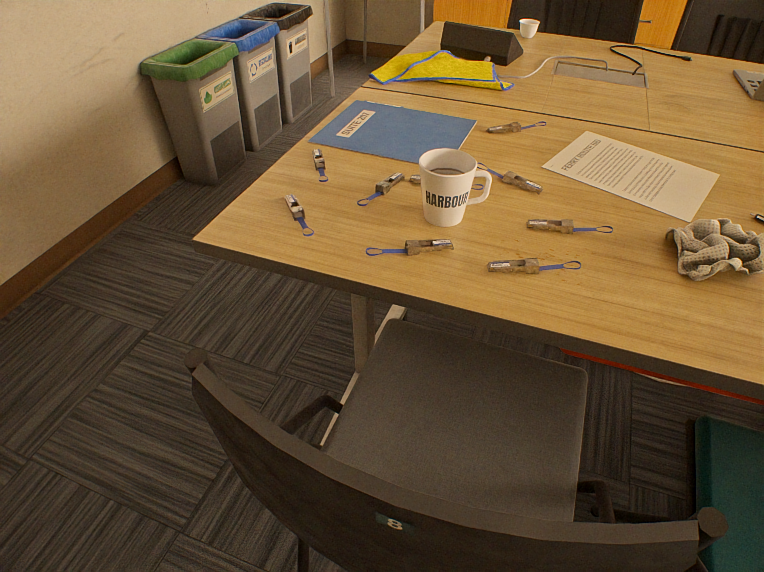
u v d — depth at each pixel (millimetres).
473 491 757
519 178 901
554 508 736
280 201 857
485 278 710
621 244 771
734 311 662
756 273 721
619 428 1364
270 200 859
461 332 1632
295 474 391
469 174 738
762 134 1082
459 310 669
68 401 1419
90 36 1735
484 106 1165
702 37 1729
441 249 753
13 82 1519
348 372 1509
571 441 819
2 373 1490
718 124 1115
